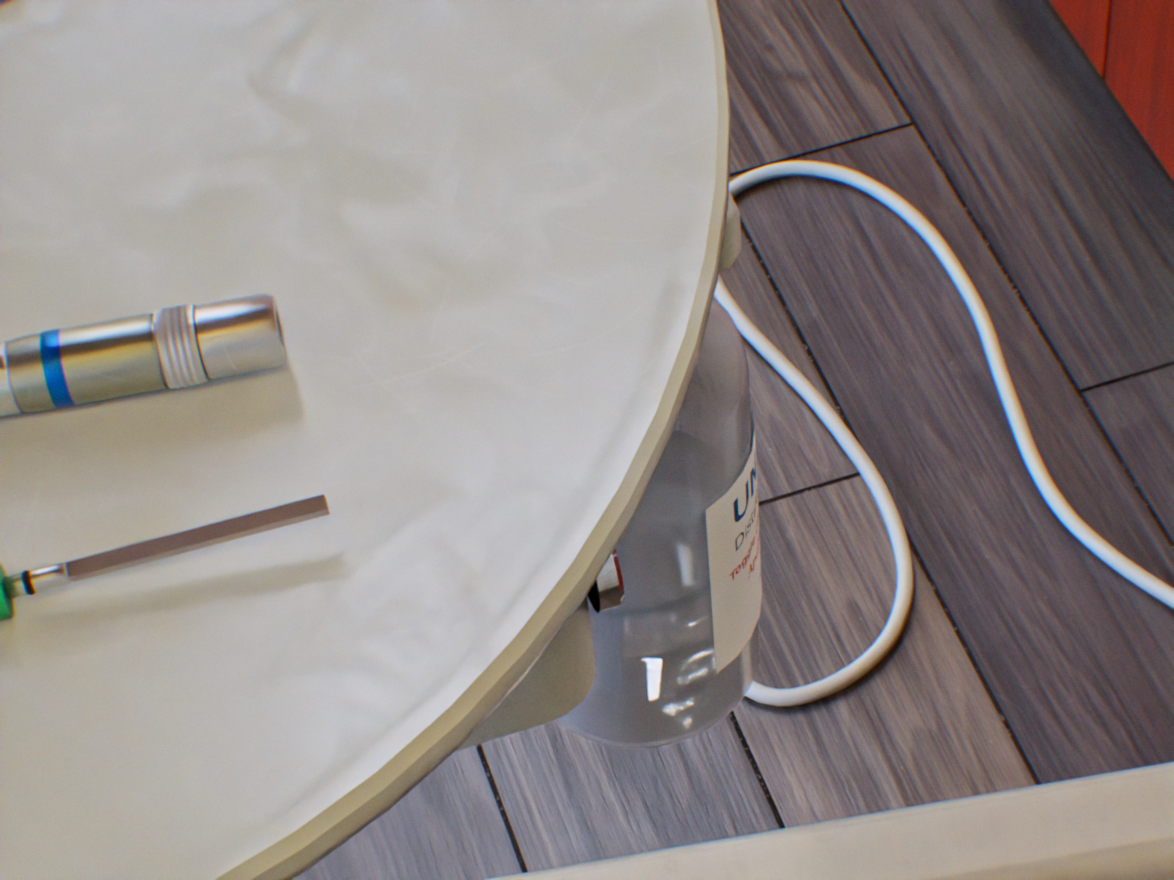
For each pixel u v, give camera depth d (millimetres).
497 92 792
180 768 649
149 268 757
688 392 970
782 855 1295
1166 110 1772
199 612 679
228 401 723
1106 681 1675
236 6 826
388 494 698
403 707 654
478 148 778
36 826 642
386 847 1639
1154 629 1697
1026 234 1922
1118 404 1816
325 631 672
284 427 716
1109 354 1844
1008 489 1777
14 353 712
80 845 637
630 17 808
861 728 1667
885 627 1704
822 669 1697
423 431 711
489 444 706
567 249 749
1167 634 1694
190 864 630
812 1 2098
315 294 746
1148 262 1896
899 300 1891
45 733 659
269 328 712
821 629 1717
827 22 2081
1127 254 1902
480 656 662
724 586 942
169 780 647
